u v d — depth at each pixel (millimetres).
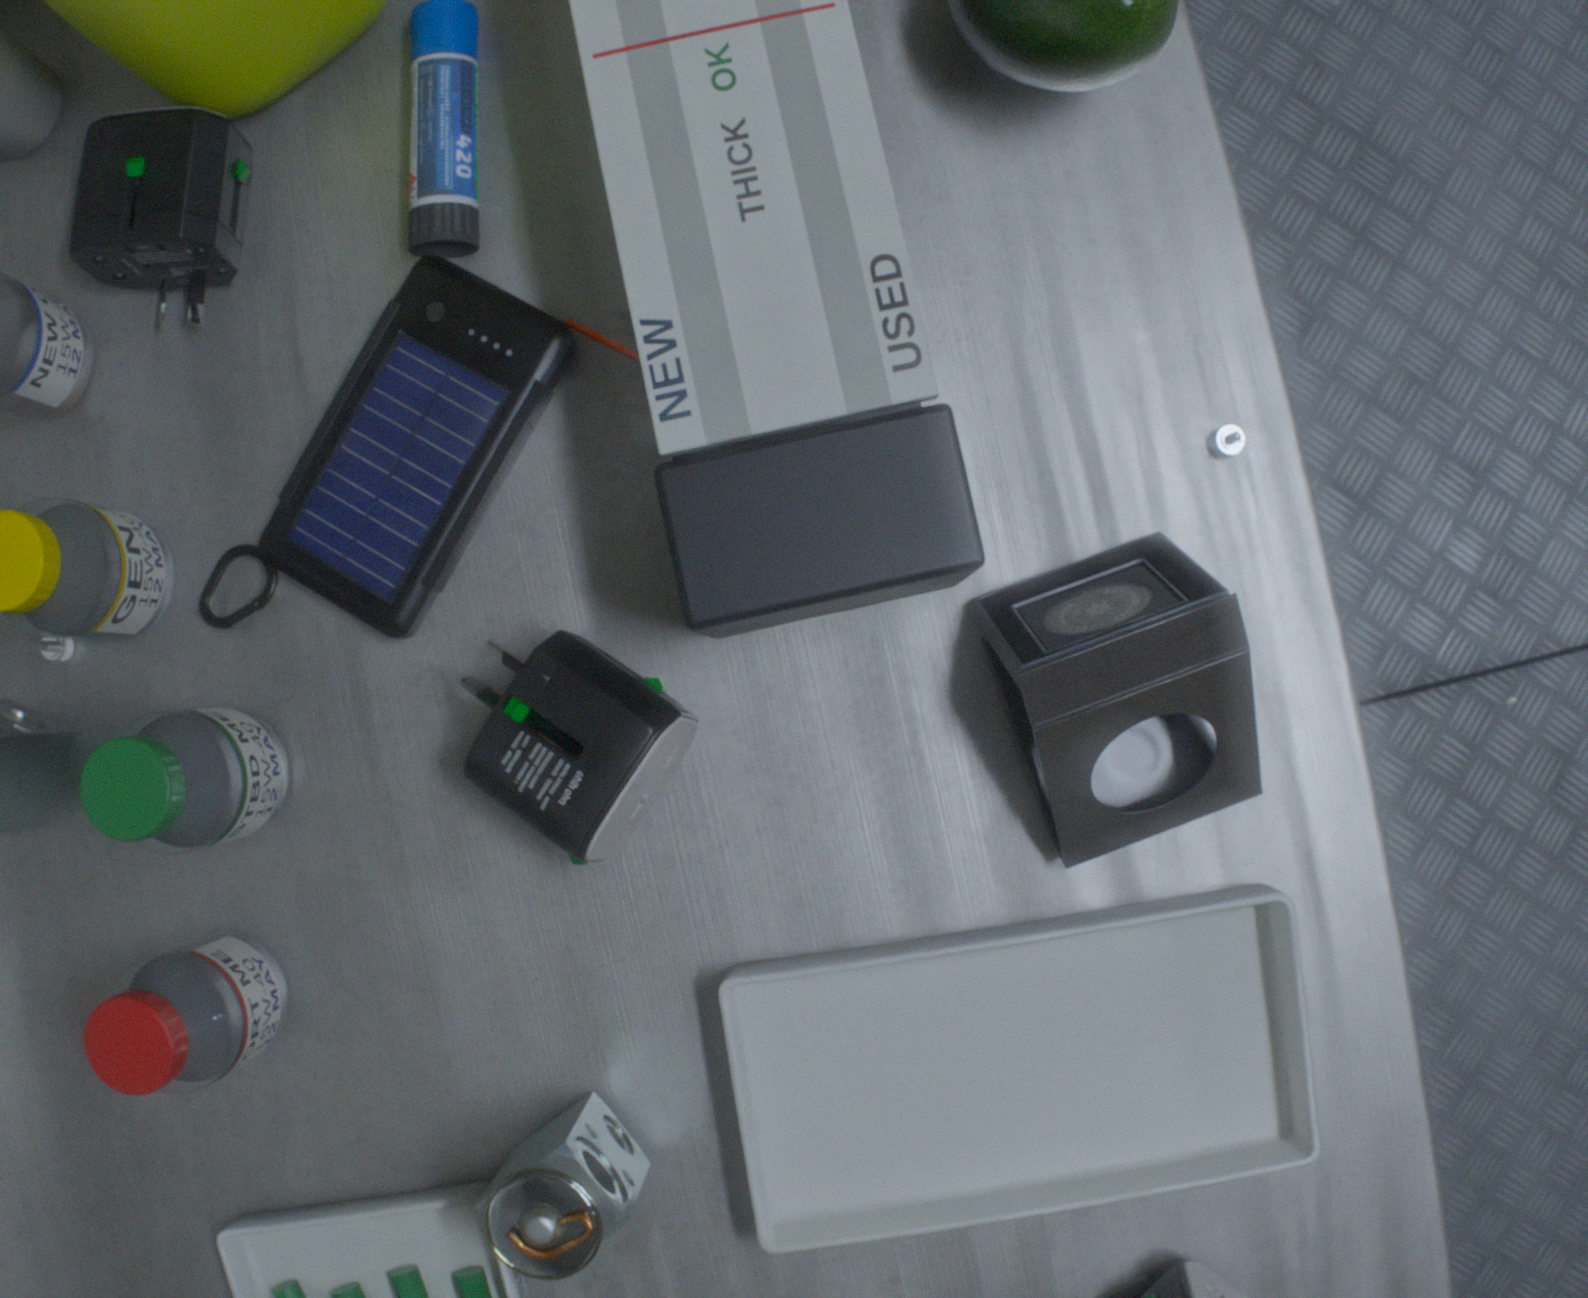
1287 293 1497
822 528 483
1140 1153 577
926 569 482
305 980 582
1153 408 589
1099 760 583
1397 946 582
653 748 528
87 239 535
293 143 593
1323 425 1493
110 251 542
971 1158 577
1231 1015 579
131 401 590
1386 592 1488
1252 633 586
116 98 594
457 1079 581
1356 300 1497
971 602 587
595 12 489
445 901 583
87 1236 578
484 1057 581
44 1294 577
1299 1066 559
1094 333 590
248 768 538
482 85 594
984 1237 579
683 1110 581
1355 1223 579
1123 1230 579
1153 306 591
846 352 484
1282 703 585
